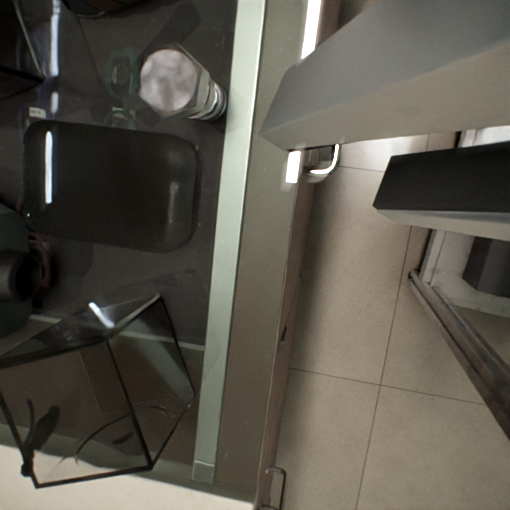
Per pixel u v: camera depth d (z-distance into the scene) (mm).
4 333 274
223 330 301
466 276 955
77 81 487
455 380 1185
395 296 1167
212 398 313
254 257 287
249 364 303
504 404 513
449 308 845
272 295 290
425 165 77
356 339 1209
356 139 55
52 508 345
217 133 472
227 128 273
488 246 874
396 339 1190
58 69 488
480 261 897
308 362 1246
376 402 1236
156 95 201
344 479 1301
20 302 287
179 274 512
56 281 541
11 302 278
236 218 284
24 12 461
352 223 1148
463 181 69
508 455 1201
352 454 1280
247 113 269
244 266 289
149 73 199
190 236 500
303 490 1332
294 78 65
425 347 1181
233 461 320
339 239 1162
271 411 625
